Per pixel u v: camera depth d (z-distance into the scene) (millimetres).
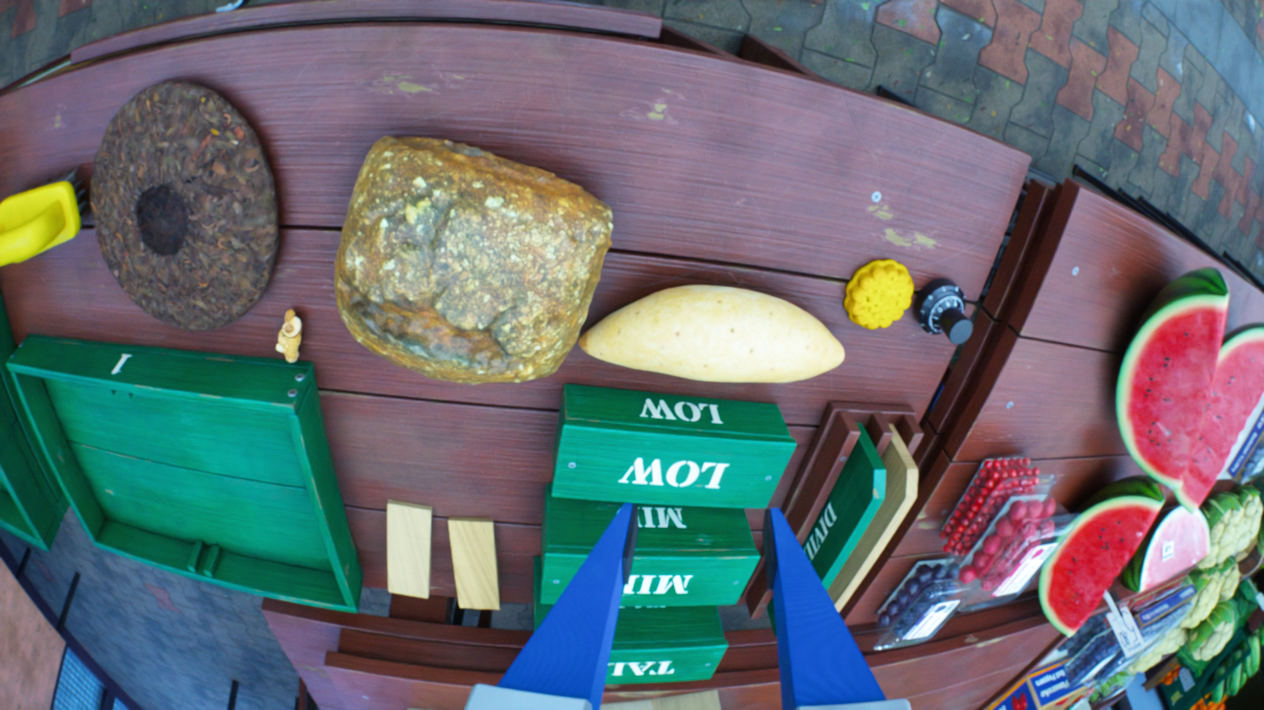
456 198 316
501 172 337
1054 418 525
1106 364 495
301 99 322
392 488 519
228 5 304
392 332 339
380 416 472
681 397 491
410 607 646
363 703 586
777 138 383
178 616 2005
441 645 603
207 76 294
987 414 503
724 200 405
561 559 473
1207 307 344
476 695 130
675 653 529
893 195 415
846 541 501
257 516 514
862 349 491
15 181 272
